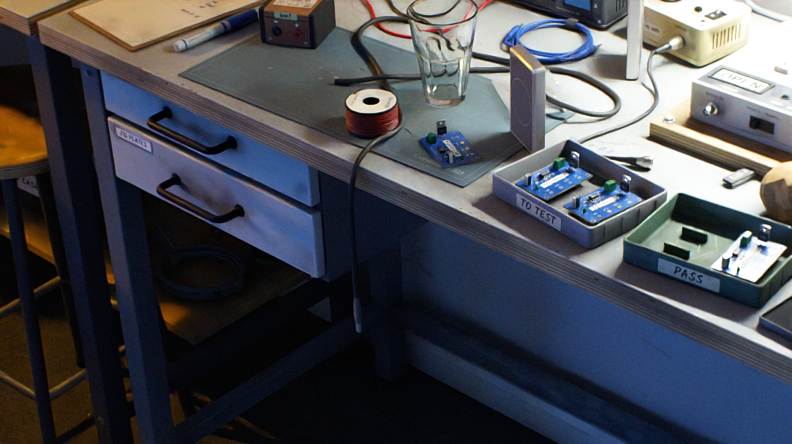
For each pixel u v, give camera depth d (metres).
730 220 1.706
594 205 1.735
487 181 1.813
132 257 2.378
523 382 2.707
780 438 2.470
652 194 1.754
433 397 2.931
